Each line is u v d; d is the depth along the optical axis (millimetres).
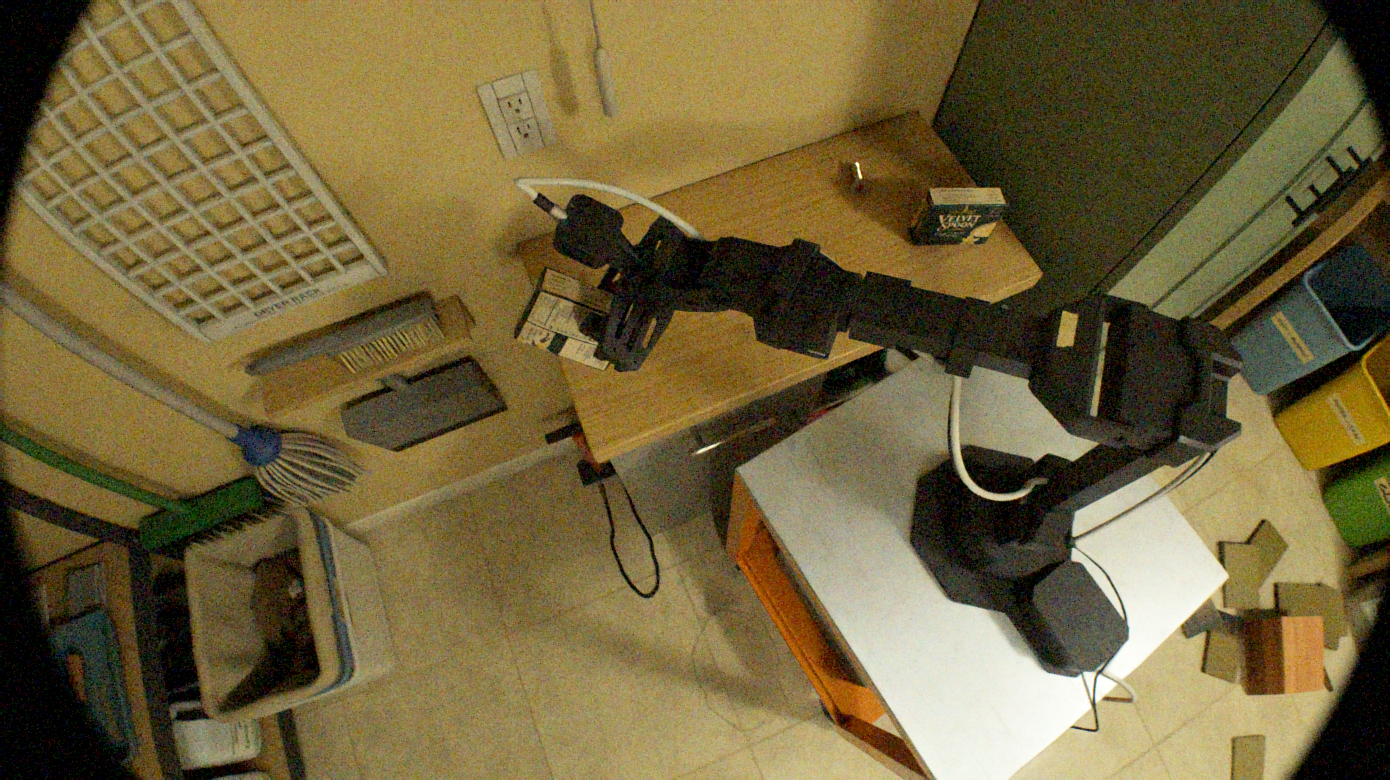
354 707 1438
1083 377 393
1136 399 378
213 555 1288
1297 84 490
